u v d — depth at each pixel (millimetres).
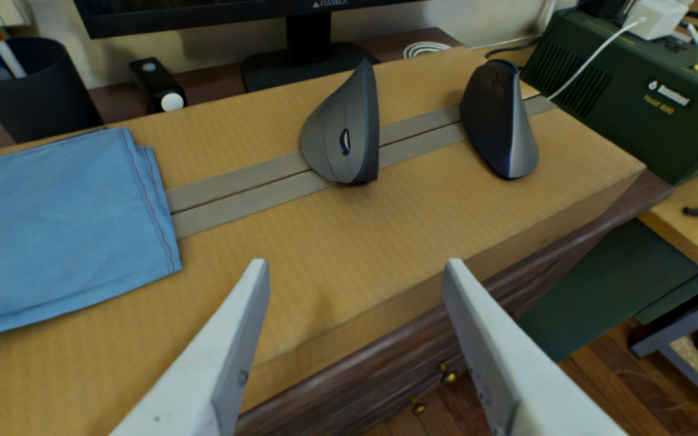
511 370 70
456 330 98
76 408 176
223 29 522
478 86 332
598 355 1113
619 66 496
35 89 316
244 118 333
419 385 703
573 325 670
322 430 543
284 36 572
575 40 535
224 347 76
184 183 277
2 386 180
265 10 392
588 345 1132
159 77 372
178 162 291
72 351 193
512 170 293
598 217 383
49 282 207
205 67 547
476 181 301
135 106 454
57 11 421
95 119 379
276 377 225
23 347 192
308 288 227
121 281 216
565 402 63
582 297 633
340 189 284
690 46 494
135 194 254
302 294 224
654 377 1081
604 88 525
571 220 327
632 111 500
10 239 224
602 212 373
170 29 366
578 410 62
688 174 474
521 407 65
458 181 299
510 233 267
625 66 490
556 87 583
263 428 349
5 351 191
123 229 234
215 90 489
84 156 275
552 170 316
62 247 223
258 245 245
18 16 372
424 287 247
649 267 519
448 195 288
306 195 278
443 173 304
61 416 174
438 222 269
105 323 204
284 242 248
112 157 277
